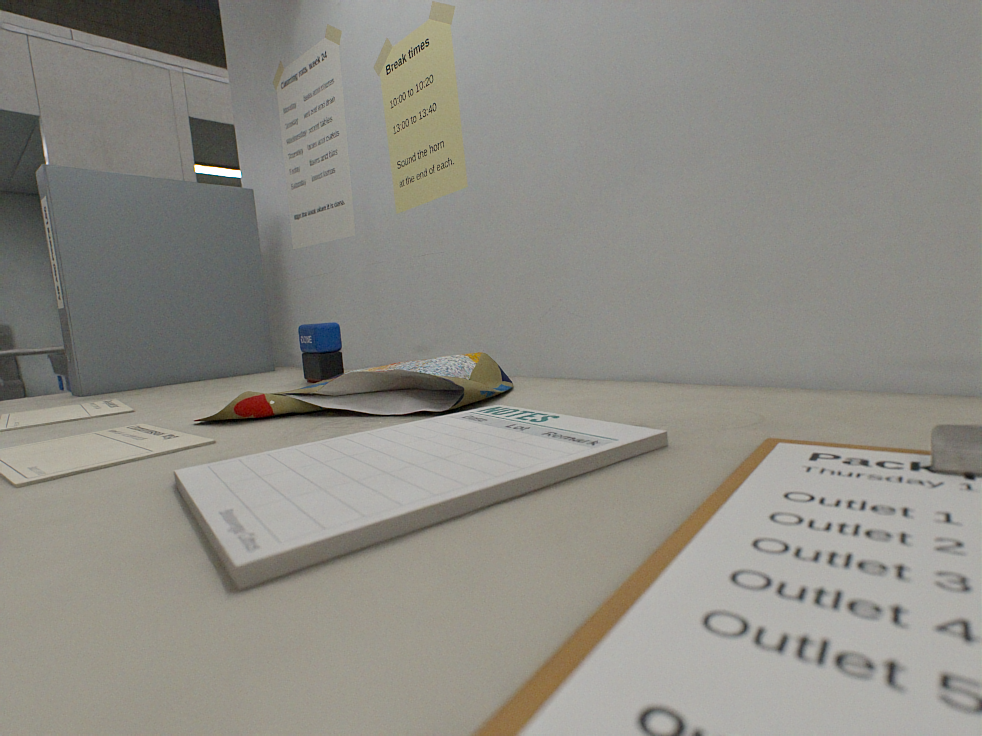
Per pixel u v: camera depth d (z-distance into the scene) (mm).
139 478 300
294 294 1003
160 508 245
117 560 191
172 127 3487
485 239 646
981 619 115
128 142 3321
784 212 420
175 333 846
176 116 3504
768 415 338
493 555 173
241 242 918
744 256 445
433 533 193
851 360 402
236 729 106
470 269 670
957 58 343
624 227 517
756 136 427
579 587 149
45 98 3044
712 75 445
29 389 6224
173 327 844
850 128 385
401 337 788
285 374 875
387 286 796
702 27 445
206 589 165
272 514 202
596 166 529
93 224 768
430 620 139
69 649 139
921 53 354
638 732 91
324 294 927
